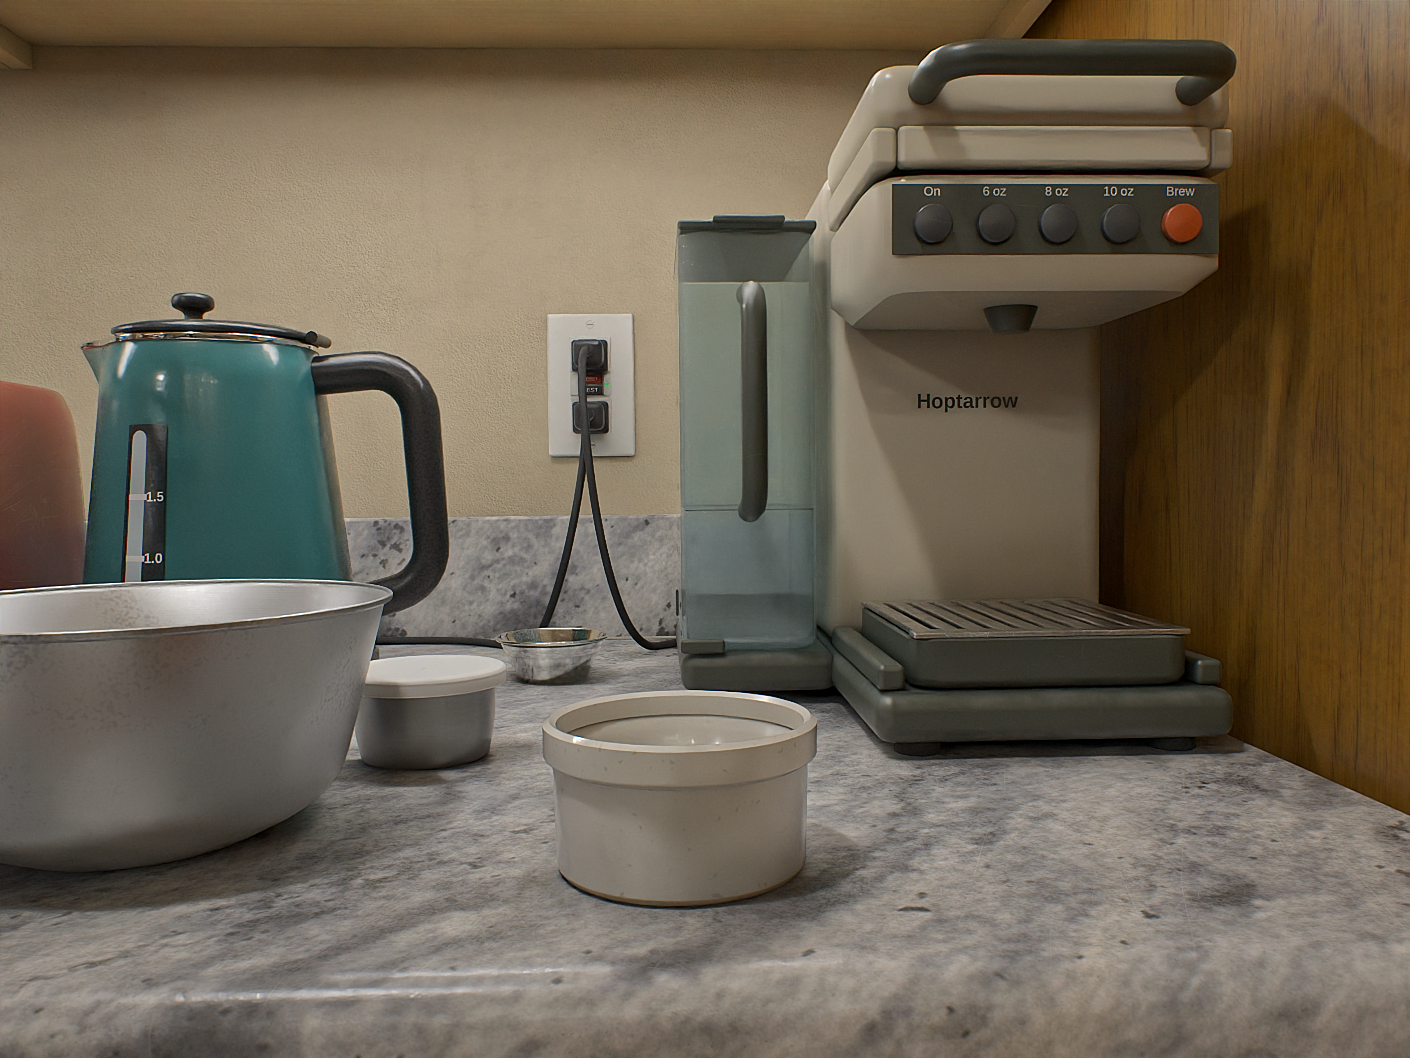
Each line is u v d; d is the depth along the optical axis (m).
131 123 0.876
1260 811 0.417
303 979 0.283
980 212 0.489
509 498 0.902
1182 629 0.506
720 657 0.622
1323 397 0.477
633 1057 0.278
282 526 0.629
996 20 0.837
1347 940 0.299
